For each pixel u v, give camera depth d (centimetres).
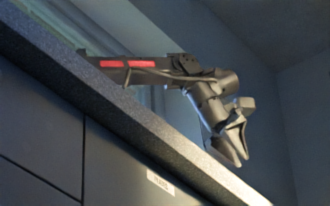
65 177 96.0
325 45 349.3
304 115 341.0
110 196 102.5
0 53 95.9
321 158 324.4
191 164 117.4
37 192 90.4
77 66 101.1
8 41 94.3
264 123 326.0
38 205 89.6
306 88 347.9
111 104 104.9
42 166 93.2
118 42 282.1
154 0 284.5
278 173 316.1
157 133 111.6
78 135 102.1
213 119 168.6
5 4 93.4
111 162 106.0
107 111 106.1
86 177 99.7
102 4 267.4
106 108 105.6
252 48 348.6
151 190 111.7
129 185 107.4
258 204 130.7
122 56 172.0
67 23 261.4
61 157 97.0
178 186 118.8
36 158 92.8
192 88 171.1
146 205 109.0
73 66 100.3
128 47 285.3
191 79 170.0
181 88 177.0
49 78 100.1
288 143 338.7
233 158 170.4
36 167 92.1
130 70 168.1
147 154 114.8
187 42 293.9
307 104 343.0
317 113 337.2
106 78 106.0
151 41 283.2
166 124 115.0
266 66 357.7
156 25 277.2
